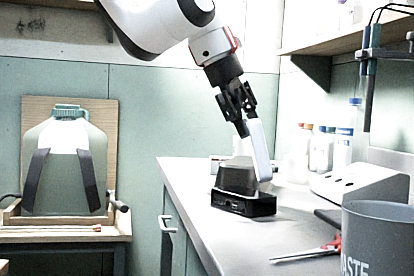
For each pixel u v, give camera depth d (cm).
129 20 86.6
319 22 153.9
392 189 97.3
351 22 131.0
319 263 61.2
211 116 217.1
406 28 105.8
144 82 210.5
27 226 172.2
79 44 204.4
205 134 217.4
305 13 192.1
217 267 58.2
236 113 91.2
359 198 96.3
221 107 91.2
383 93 132.8
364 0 145.7
